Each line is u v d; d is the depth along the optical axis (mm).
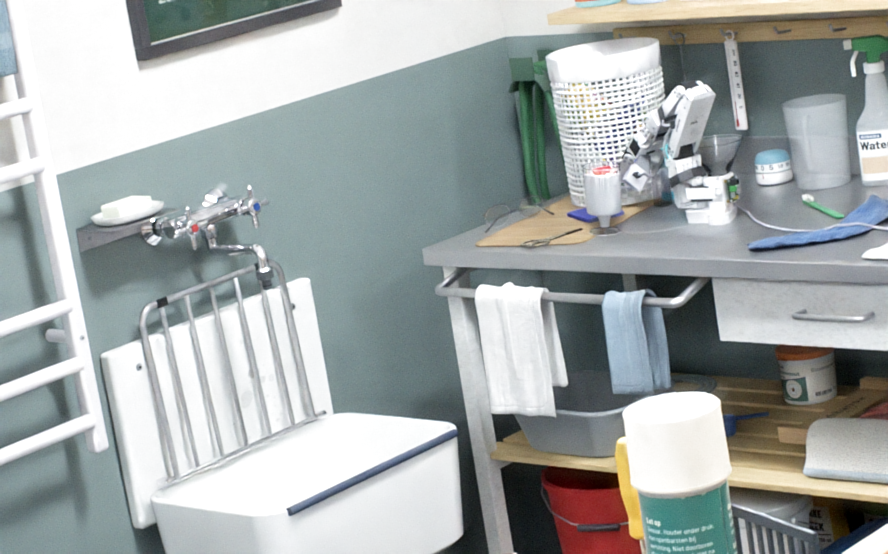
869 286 3817
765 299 3960
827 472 4033
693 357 4841
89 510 4179
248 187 4294
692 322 4818
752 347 4735
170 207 4293
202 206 4348
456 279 4377
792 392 4477
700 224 4240
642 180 4303
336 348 4612
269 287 4163
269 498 4429
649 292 4035
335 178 4595
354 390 4652
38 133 3966
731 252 3995
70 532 4150
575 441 4366
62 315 4006
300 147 4524
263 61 4447
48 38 4081
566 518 4458
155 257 4271
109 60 4180
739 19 4546
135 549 4259
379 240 4689
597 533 4423
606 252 4142
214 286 4376
